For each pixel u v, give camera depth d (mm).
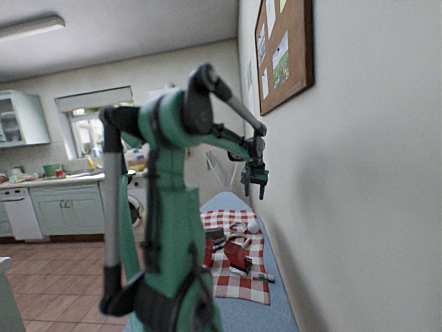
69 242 2219
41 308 1307
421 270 148
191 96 150
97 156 2568
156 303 155
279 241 733
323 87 275
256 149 316
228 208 830
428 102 131
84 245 2109
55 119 2532
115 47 1962
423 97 134
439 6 119
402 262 165
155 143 170
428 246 141
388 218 177
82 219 2073
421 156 140
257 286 394
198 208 191
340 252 271
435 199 132
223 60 2107
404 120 151
